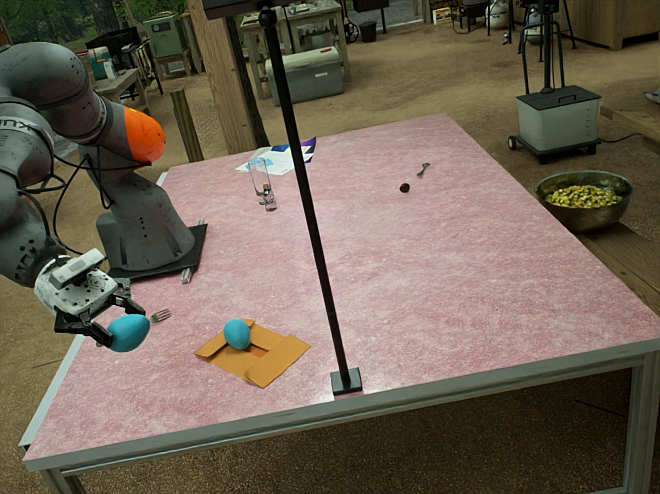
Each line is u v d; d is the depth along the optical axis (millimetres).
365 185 2033
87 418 1196
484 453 1787
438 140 2309
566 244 1453
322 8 6454
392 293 1400
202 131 5932
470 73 6041
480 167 1989
